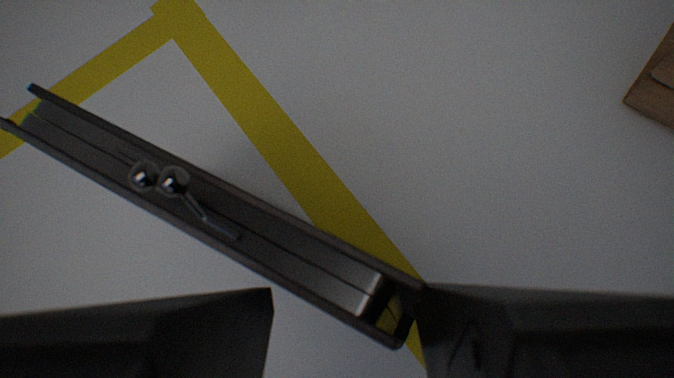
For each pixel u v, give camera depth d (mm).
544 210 260
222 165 304
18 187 325
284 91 314
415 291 120
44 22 374
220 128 313
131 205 305
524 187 266
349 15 326
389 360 248
